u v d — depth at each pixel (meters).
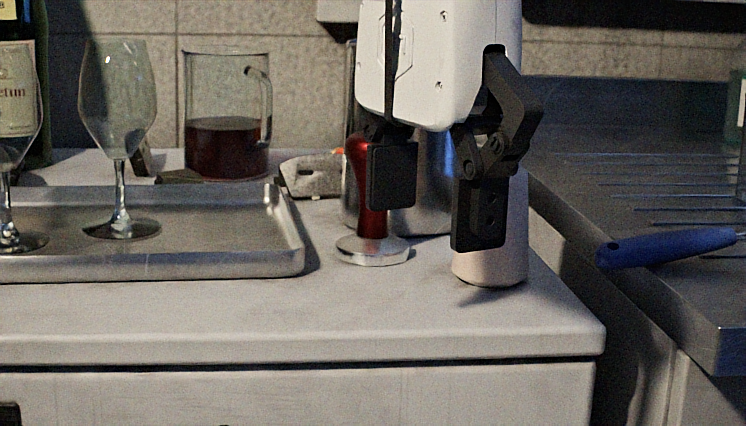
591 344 0.670
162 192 0.916
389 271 0.767
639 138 1.188
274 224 0.870
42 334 0.623
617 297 0.756
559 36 1.250
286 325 0.653
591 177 0.975
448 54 0.499
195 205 0.920
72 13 1.167
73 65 1.182
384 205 0.606
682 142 1.174
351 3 1.157
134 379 0.639
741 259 0.728
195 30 1.191
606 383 0.777
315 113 1.235
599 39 1.257
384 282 0.742
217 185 0.924
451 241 0.530
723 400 0.651
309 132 1.240
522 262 0.736
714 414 0.653
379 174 0.599
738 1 1.190
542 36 1.247
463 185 0.521
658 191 0.928
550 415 0.684
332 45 1.217
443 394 0.669
